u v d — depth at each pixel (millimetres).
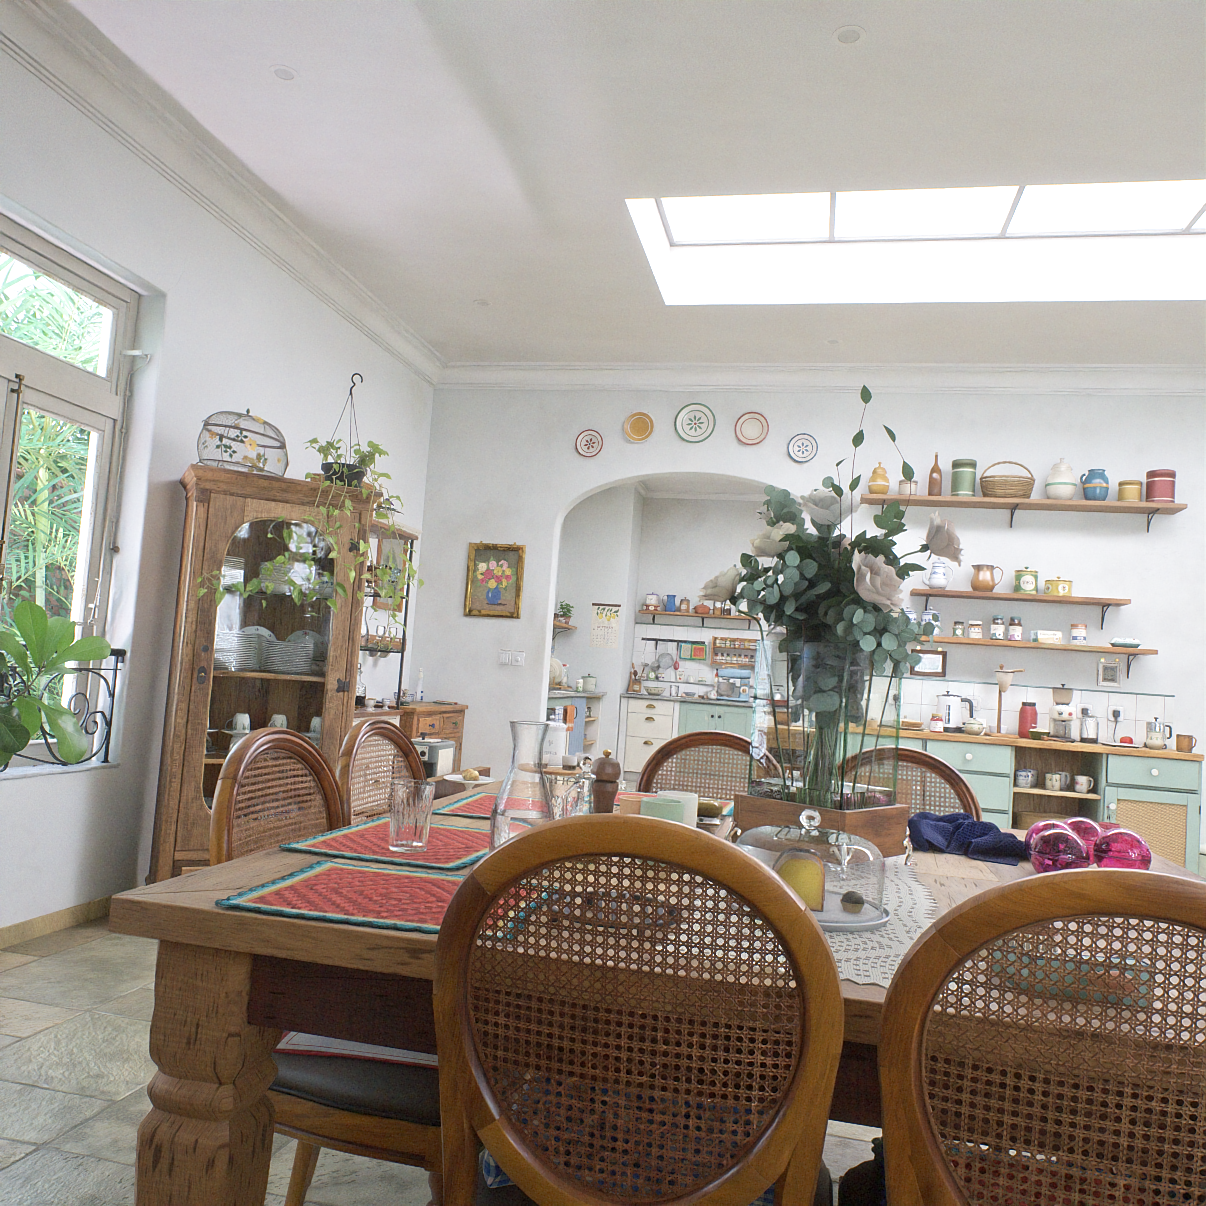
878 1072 992
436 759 3993
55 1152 2119
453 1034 1089
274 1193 2024
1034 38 3034
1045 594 5856
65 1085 2435
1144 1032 912
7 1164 2058
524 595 6663
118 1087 2445
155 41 3373
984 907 936
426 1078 1530
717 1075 1029
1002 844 2063
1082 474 5885
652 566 10922
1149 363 5793
